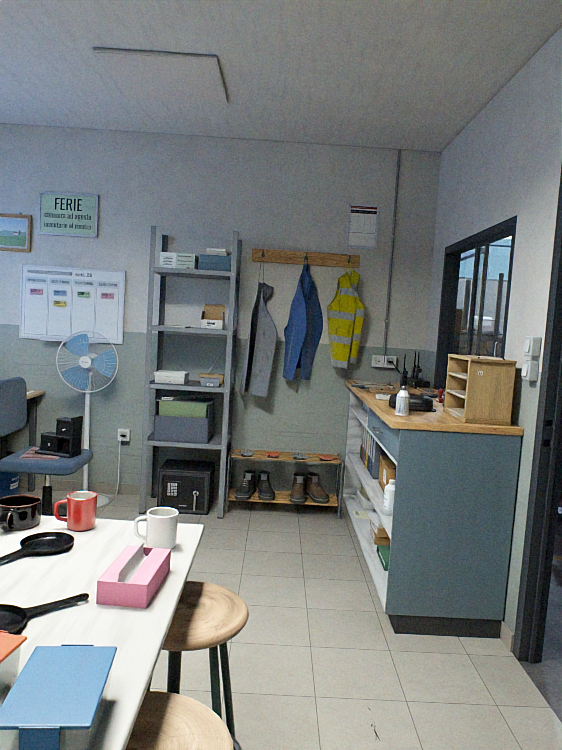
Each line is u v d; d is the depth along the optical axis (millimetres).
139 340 4233
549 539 2371
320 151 4132
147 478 4323
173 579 1324
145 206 4151
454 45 2578
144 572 1237
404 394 2631
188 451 4309
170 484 3944
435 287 4084
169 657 1650
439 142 3920
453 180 3794
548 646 2545
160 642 1068
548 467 2345
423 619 2573
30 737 732
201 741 988
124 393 4265
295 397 4283
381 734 1926
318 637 2507
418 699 2123
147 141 4112
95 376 4252
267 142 4122
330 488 4346
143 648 1042
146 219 4159
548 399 2320
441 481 2514
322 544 3578
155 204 4150
